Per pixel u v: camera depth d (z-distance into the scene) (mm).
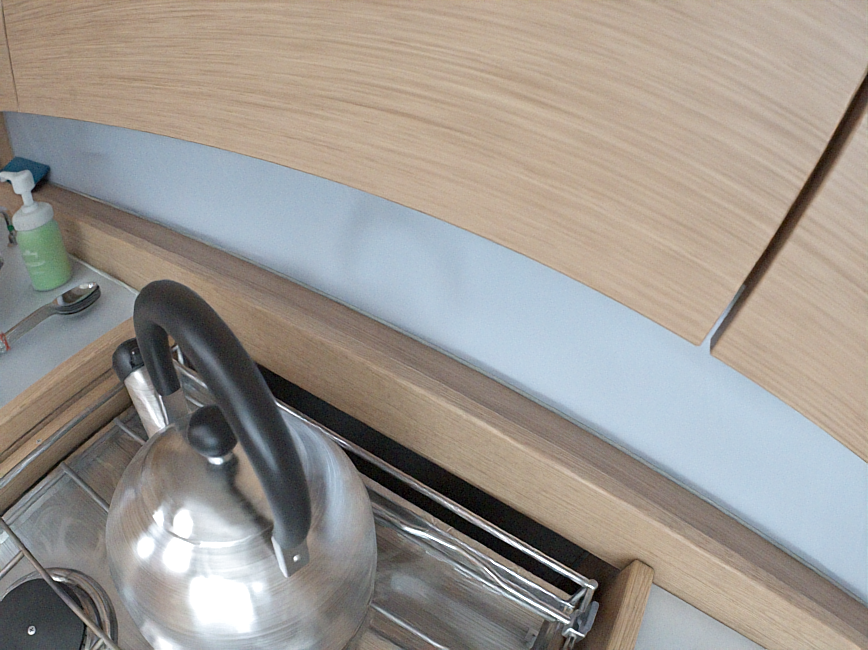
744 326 162
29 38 214
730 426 366
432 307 451
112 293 504
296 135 201
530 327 412
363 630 376
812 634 332
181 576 212
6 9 198
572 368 418
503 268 385
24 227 413
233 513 216
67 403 410
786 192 121
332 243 454
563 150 154
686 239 153
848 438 161
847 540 360
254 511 220
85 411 383
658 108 126
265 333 443
